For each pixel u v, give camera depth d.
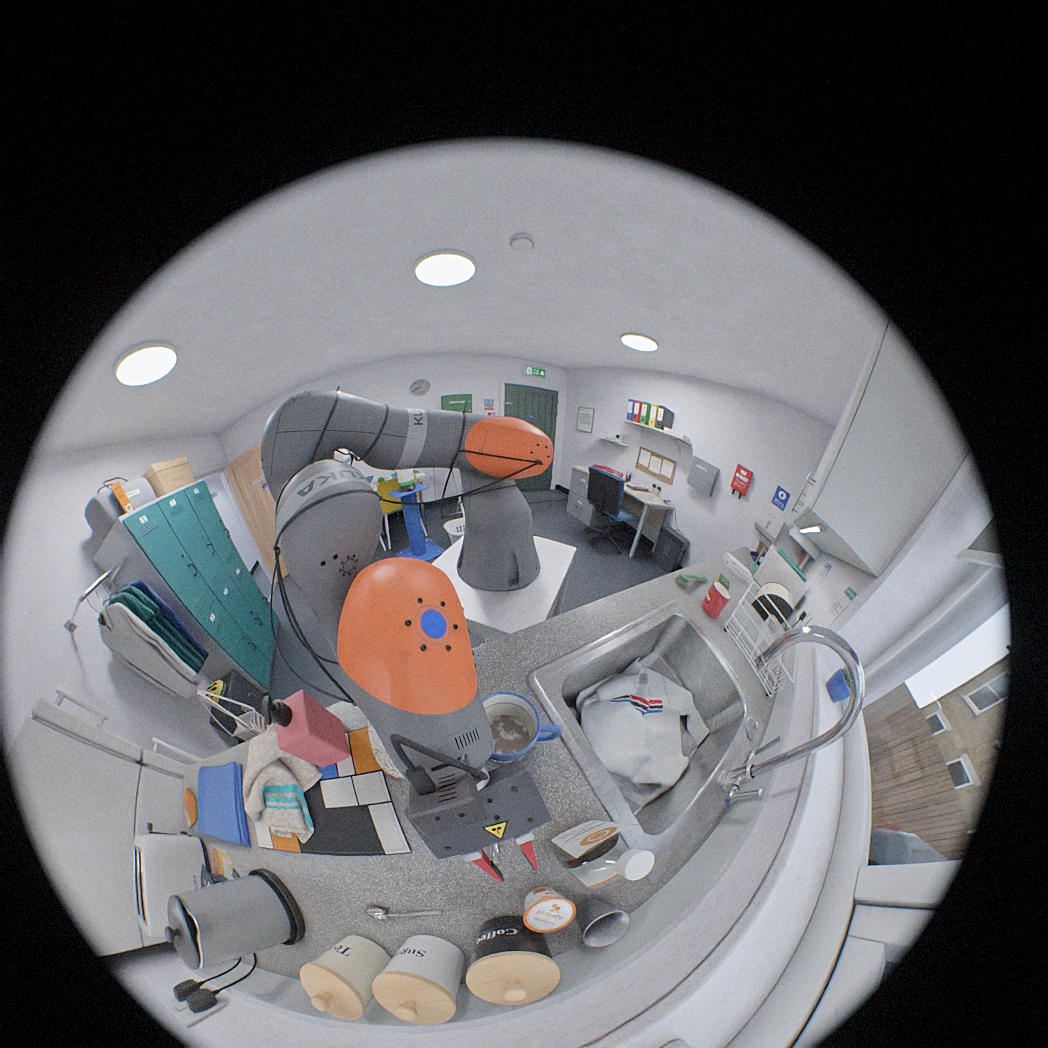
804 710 0.186
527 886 0.215
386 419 0.199
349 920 0.121
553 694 0.411
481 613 0.585
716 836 0.187
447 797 0.115
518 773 0.200
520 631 0.492
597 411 1.834
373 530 0.217
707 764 0.341
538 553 0.740
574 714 0.565
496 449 0.318
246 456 0.736
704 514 1.527
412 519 1.846
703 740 0.480
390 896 0.181
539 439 0.323
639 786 0.434
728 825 0.184
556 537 2.423
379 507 0.212
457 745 0.173
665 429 1.167
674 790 0.366
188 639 0.401
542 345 0.872
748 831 0.128
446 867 0.234
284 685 1.339
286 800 0.227
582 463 2.742
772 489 0.616
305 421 0.113
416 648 0.170
